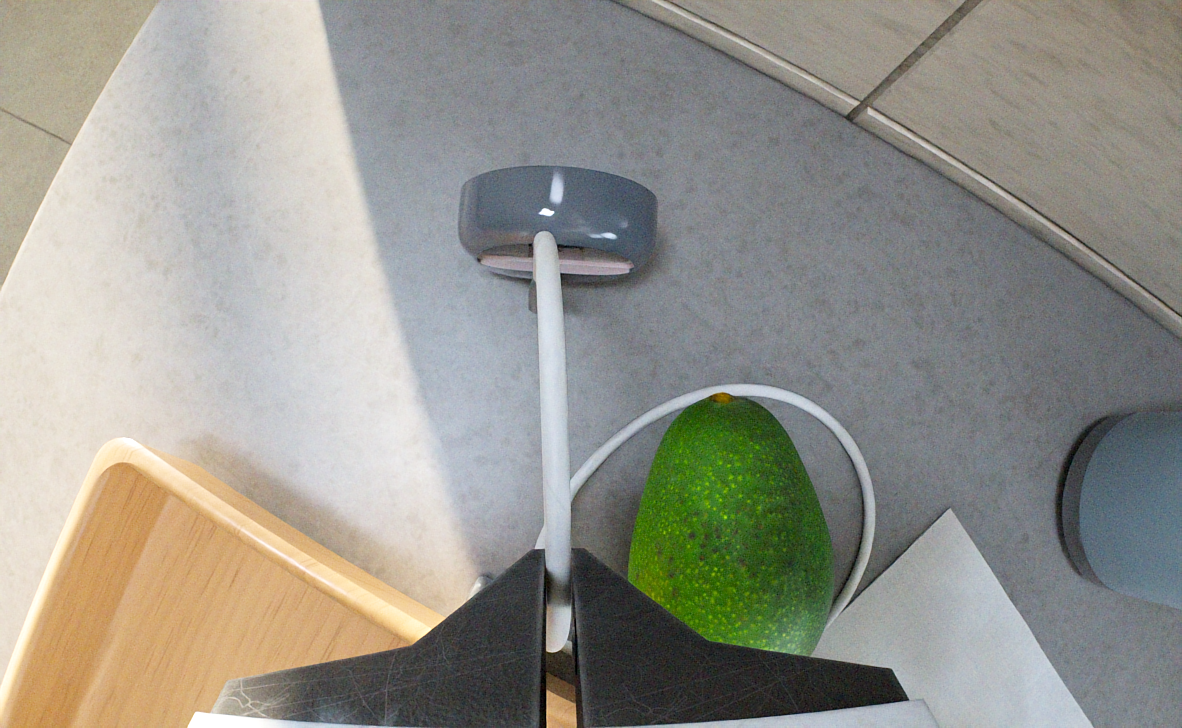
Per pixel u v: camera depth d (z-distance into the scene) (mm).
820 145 284
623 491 269
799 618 205
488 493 264
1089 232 271
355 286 265
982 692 275
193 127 262
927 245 286
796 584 204
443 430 264
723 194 279
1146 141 203
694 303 275
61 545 201
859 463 273
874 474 278
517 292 270
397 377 264
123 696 240
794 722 70
